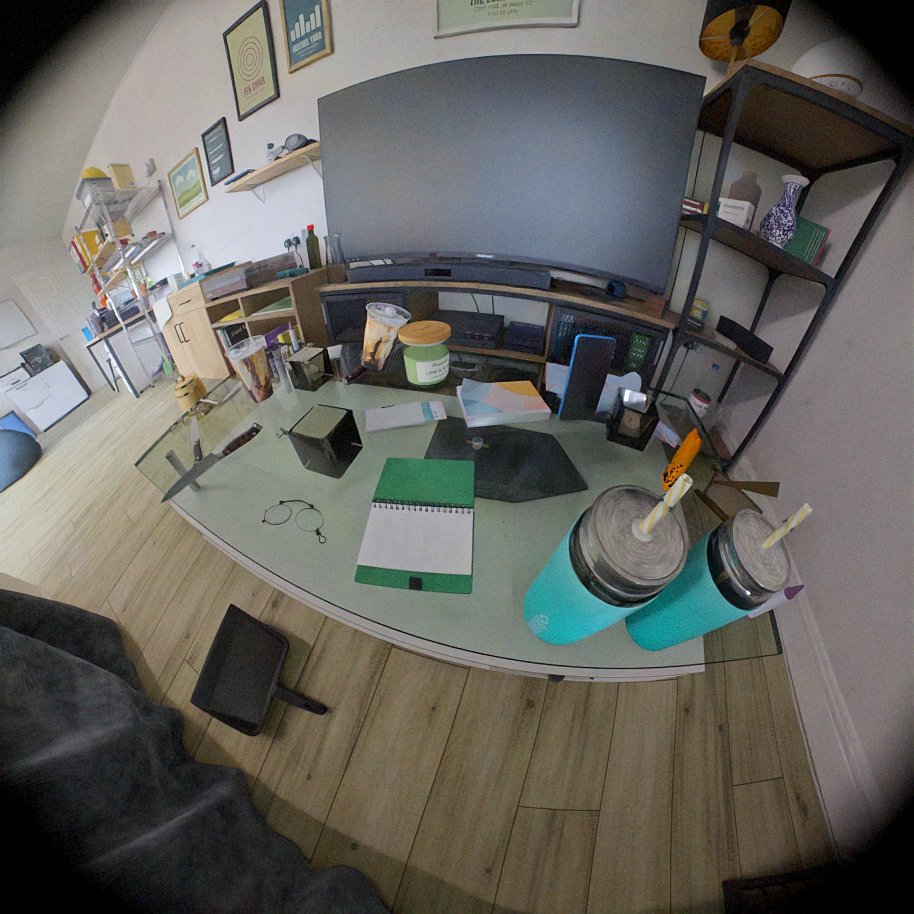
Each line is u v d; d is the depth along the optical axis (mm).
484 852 192
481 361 640
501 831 224
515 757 356
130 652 349
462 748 378
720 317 762
